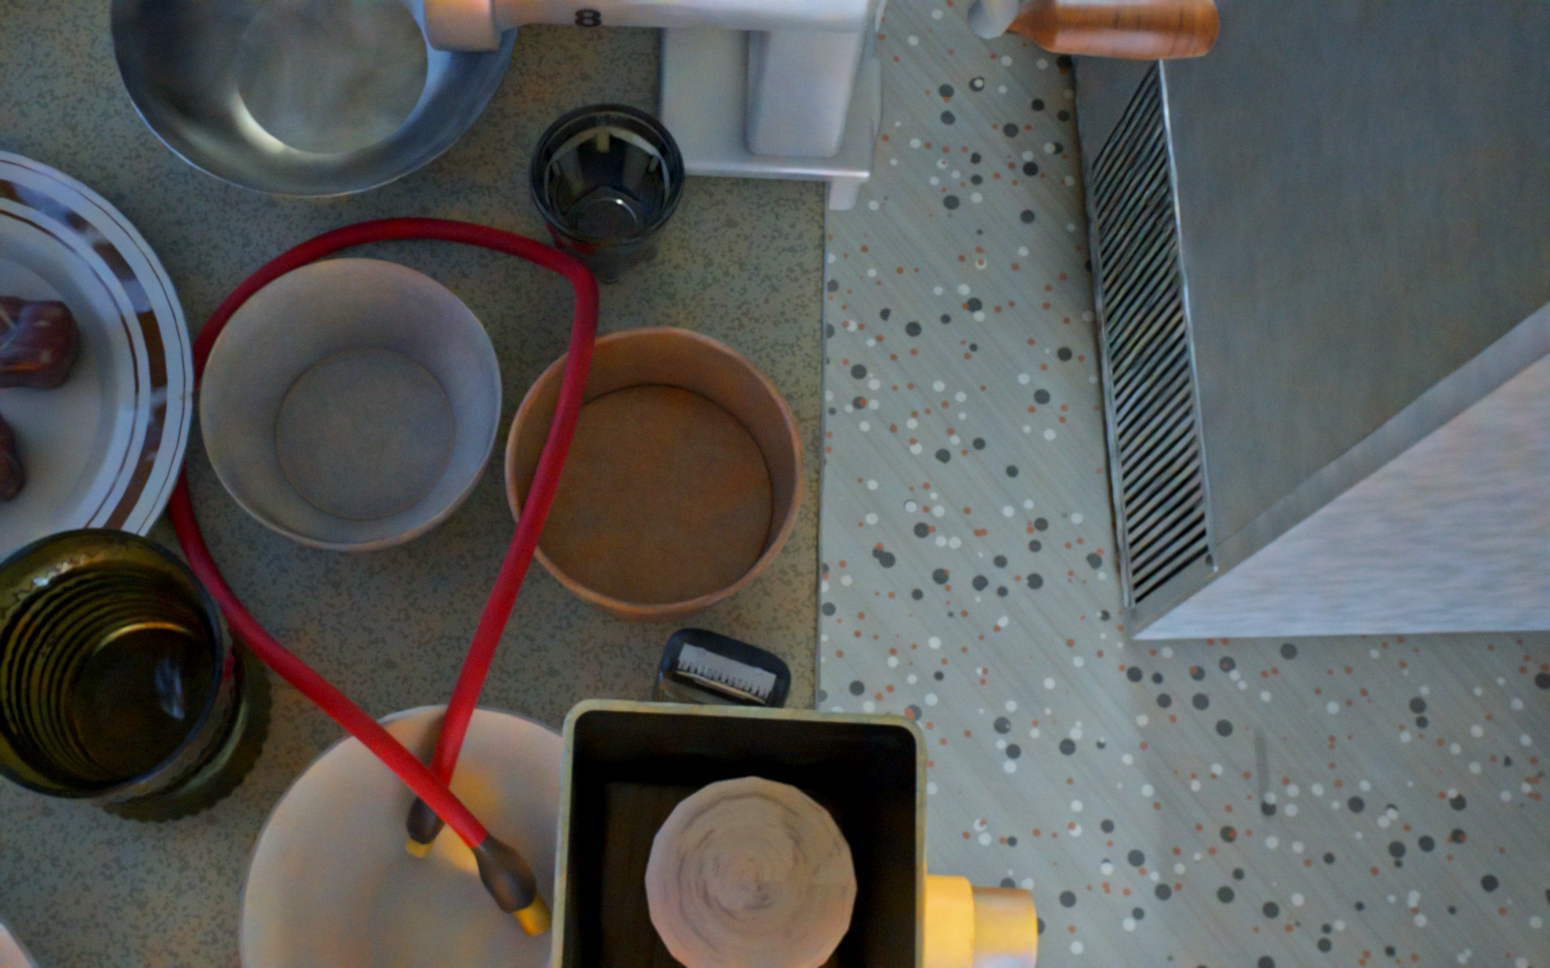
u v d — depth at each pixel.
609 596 0.752
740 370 0.729
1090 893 1.559
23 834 0.739
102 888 0.734
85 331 0.783
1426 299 1.018
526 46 0.820
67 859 0.736
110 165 0.809
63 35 0.825
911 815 0.444
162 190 0.806
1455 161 0.981
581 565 0.755
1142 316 1.532
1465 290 0.973
